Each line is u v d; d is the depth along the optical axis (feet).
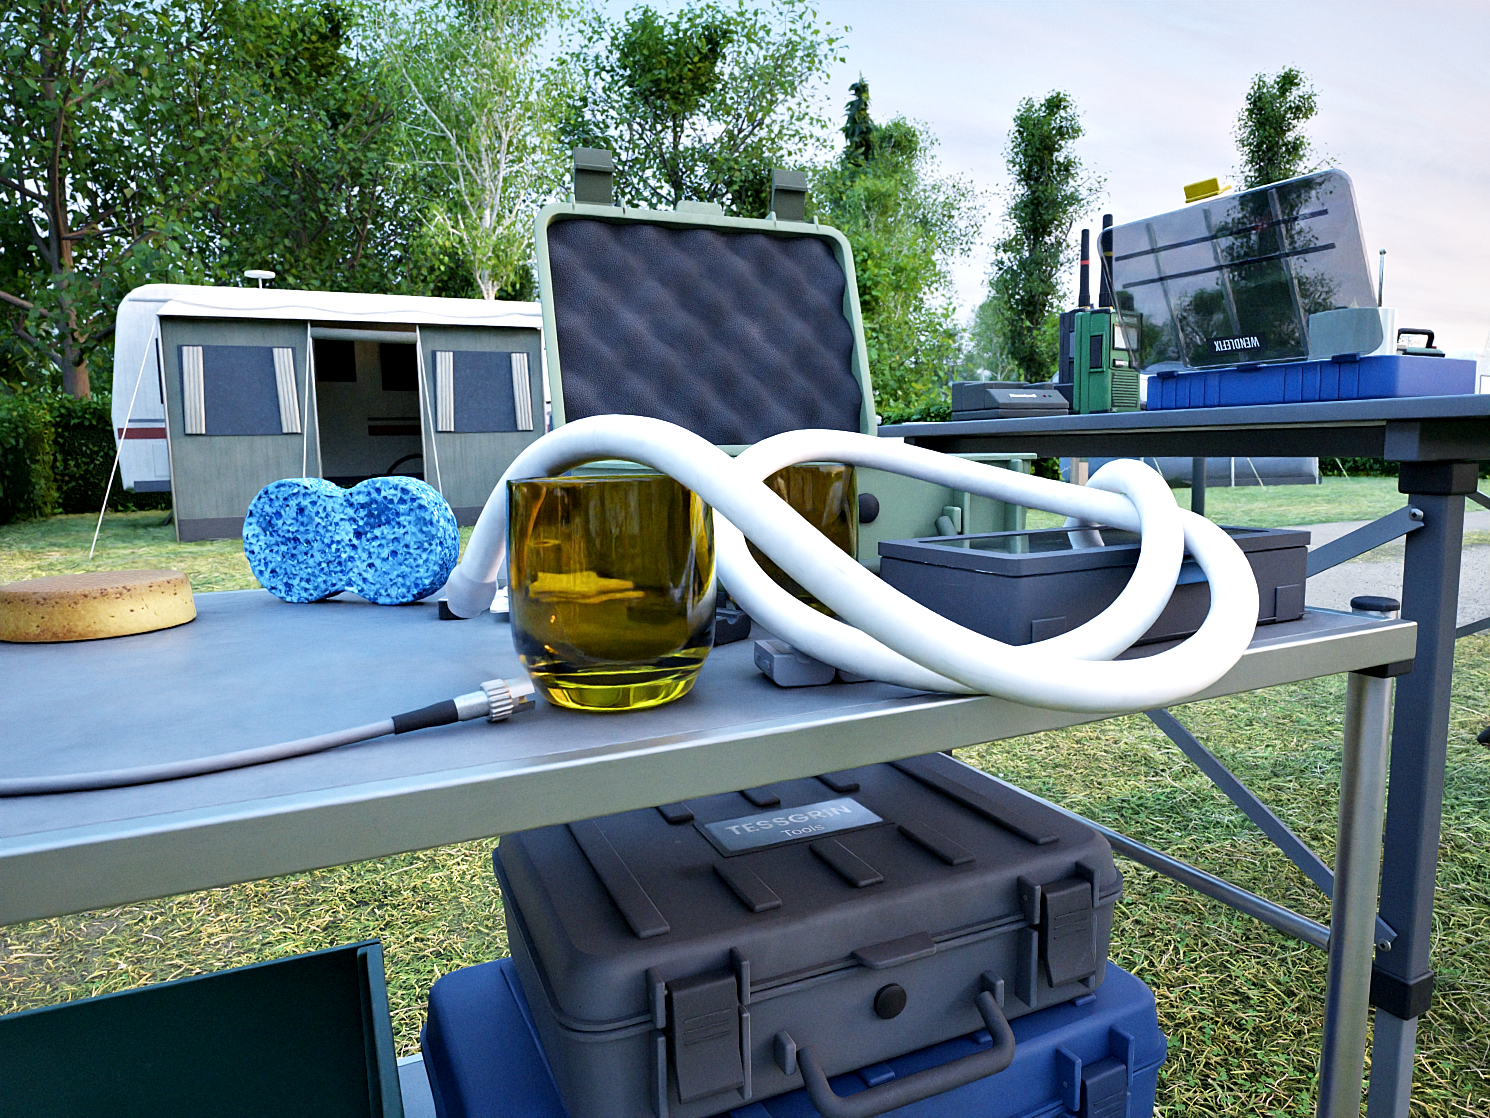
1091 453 2.857
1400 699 2.077
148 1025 1.944
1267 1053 3.470
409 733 1.054
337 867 5.189
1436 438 1.933
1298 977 3.962
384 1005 1.878
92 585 1.670
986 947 1.802
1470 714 7.665
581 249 2.667
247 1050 2.031
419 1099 2.363
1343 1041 1.755
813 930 1.647
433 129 56.391
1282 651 1.423
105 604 1.646
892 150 155.989
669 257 2.763
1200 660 1.056
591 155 2.690
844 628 1.184
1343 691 8.350
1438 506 1.978
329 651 1.512
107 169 44.364
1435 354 4.921
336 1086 2.119
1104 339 2.848
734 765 1.028
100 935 4.500
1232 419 2.241
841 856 1.855
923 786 2.267
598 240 2.674
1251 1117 3.056
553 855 1.915
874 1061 1.738
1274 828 2.359
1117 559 1.384
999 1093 1.795
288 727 1.085
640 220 2.729
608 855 1.880
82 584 1.687
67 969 4.194
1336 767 6.514
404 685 1.277
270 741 1.032
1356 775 1.698
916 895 1.738
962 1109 1.754
